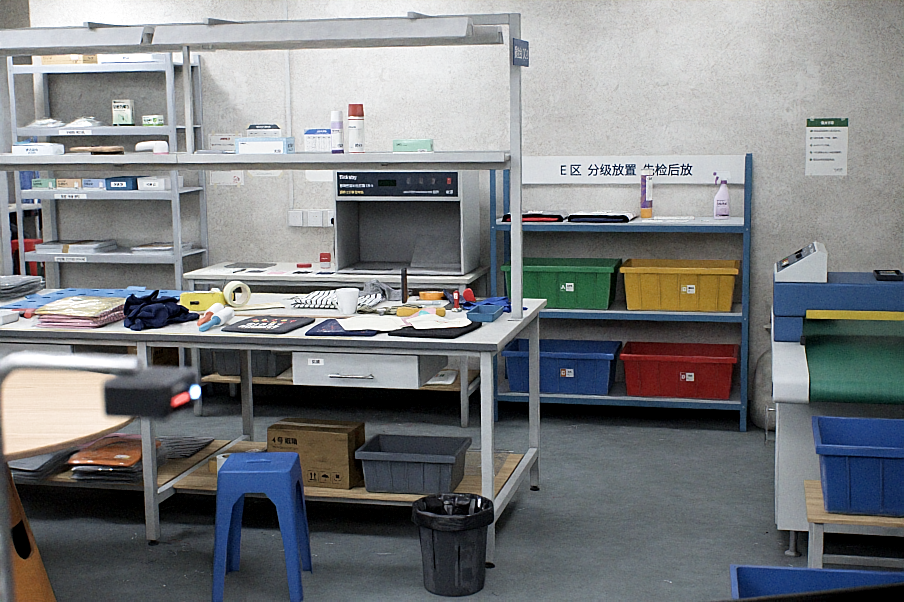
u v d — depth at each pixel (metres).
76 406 4.229
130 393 1.640
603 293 6.865
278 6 7.435
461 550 4.535
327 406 7.499
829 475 4.116
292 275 7.053
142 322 5.069
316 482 5.208
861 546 5.028
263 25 4.947
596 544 5.093
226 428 7.017
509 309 5.377
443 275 6.966
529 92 7.183
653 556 4.949
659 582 4.681
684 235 7.105
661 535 5.188
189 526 5.381
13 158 5.476
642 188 7.031
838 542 5.077
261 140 5.297
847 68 6.792
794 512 4.876
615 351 6.958
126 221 7.841
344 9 7.351
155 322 5.083
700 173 7.022
